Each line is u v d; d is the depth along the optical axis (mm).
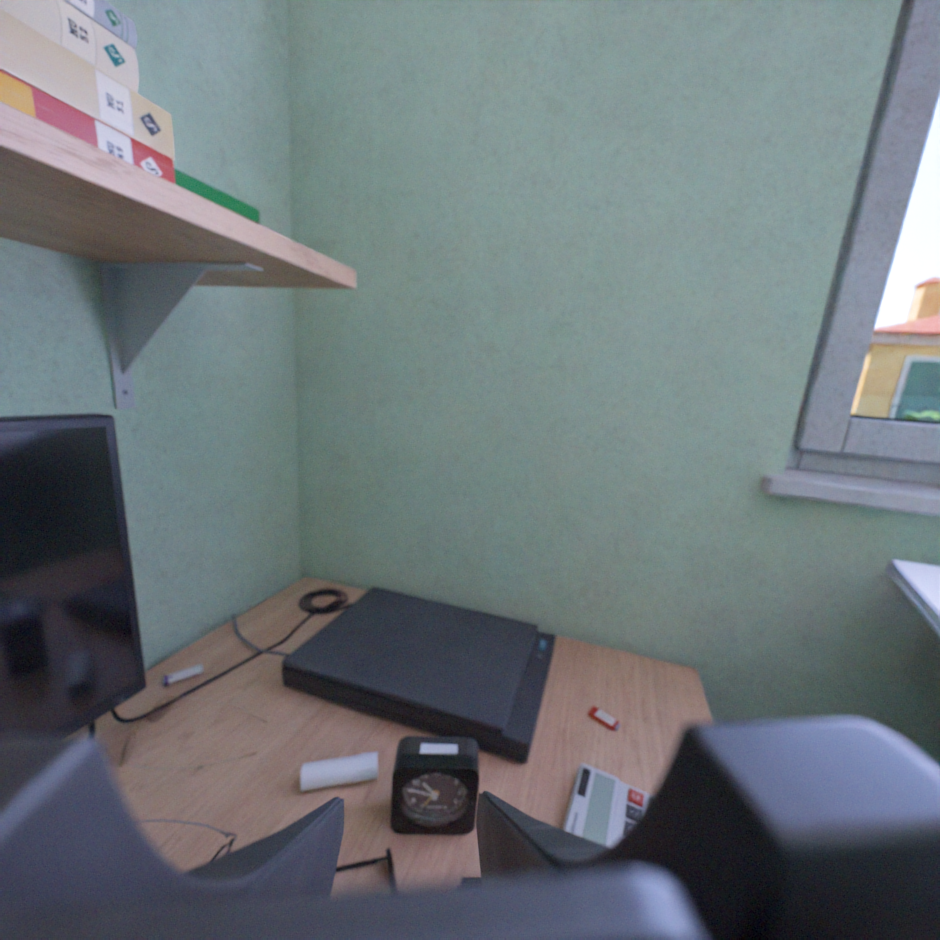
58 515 386
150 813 452
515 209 726
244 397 803
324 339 883
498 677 631
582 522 800
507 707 574
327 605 860
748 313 658
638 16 625
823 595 706
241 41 697
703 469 721
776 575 721
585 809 471
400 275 808
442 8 697
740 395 683
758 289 648
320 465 949
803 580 710
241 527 840
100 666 438
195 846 425
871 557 675
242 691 630
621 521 779
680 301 681
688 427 715
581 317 729
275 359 862
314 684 620
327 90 779
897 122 619
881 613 686
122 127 336
